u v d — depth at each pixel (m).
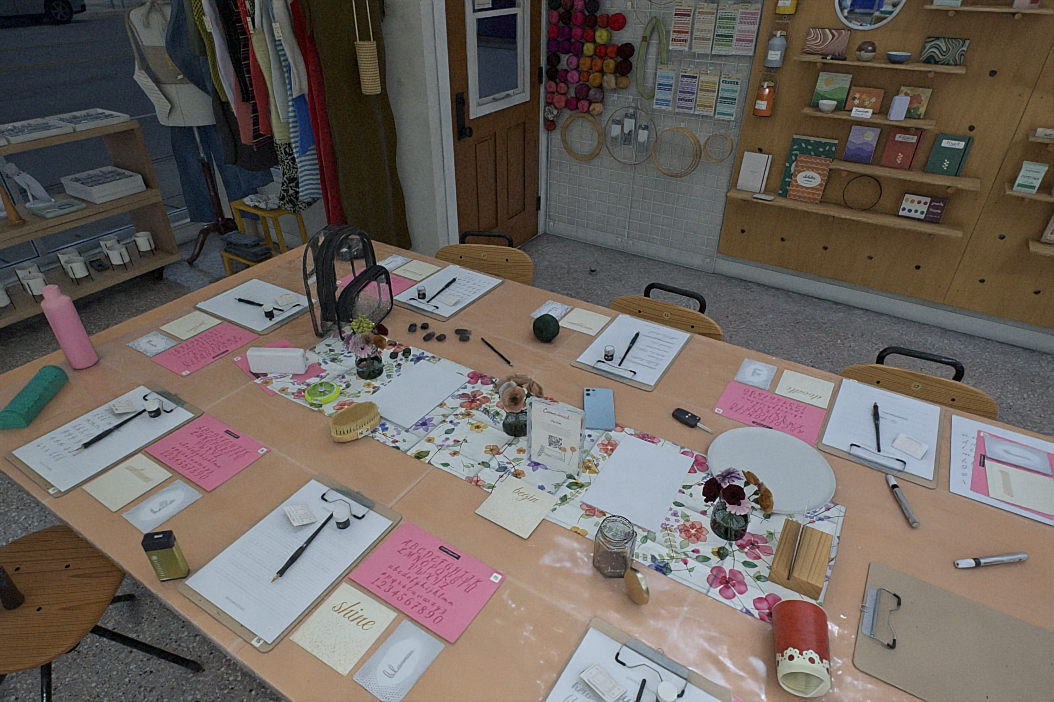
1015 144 2.827
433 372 1.678
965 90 2.832
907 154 3.037
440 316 1.941
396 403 1.563
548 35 3.736
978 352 3.189
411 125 3.197
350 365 1.714
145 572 1.145
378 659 1.007
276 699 1.696
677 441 1.460
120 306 3.538
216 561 1.160
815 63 3.093
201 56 3.094
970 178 2.945
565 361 1.740
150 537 1.078
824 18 2.987
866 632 1.049
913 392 1.686
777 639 0.986
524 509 1.275
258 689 1.719
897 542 1.214
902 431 1.486
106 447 1.421
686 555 1.183
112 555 1.177
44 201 3.366
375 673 0.987
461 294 2.060
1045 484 1.342
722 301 3.634
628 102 3.745
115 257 3.557
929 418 1.528
